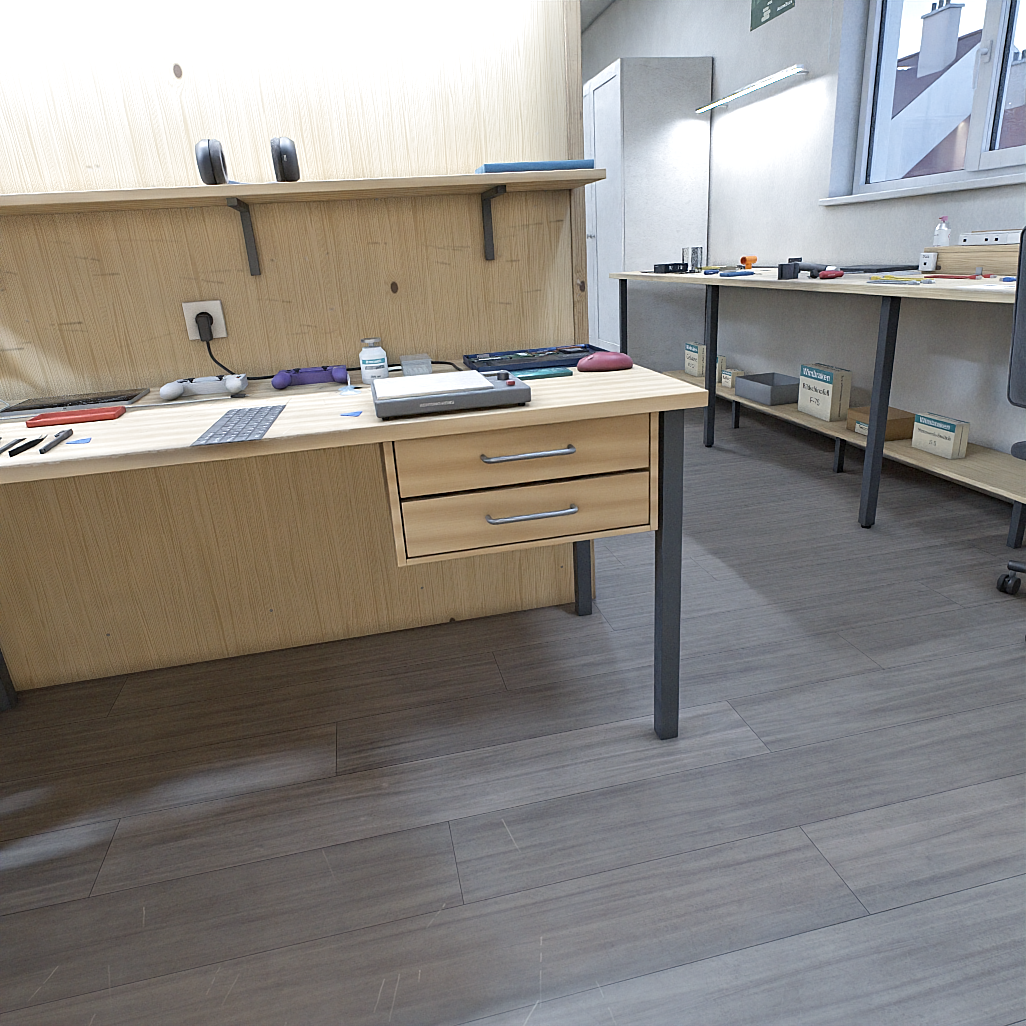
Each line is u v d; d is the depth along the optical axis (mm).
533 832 1307
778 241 3909
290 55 1550
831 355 3598
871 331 3298
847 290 2377
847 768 1413
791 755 1458
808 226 3642
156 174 1566
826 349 3631
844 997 992
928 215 2892
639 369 1506
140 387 1695
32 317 1601
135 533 1800
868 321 3308
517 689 1735
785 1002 991
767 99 3838
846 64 3283
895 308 2277
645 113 4320
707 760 1459
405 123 1640
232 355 1717
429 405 1182
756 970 1036
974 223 2687
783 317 3956
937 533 2458
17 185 1518
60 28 1450
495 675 1798
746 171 4122
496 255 1777
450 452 1221
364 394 1423
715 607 2061
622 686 1721
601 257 4952
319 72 1572
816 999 992
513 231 1767
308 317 1727
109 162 1540
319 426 1169
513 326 1842
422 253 1737
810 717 1568
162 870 1275
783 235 3858
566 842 1280
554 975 1047
